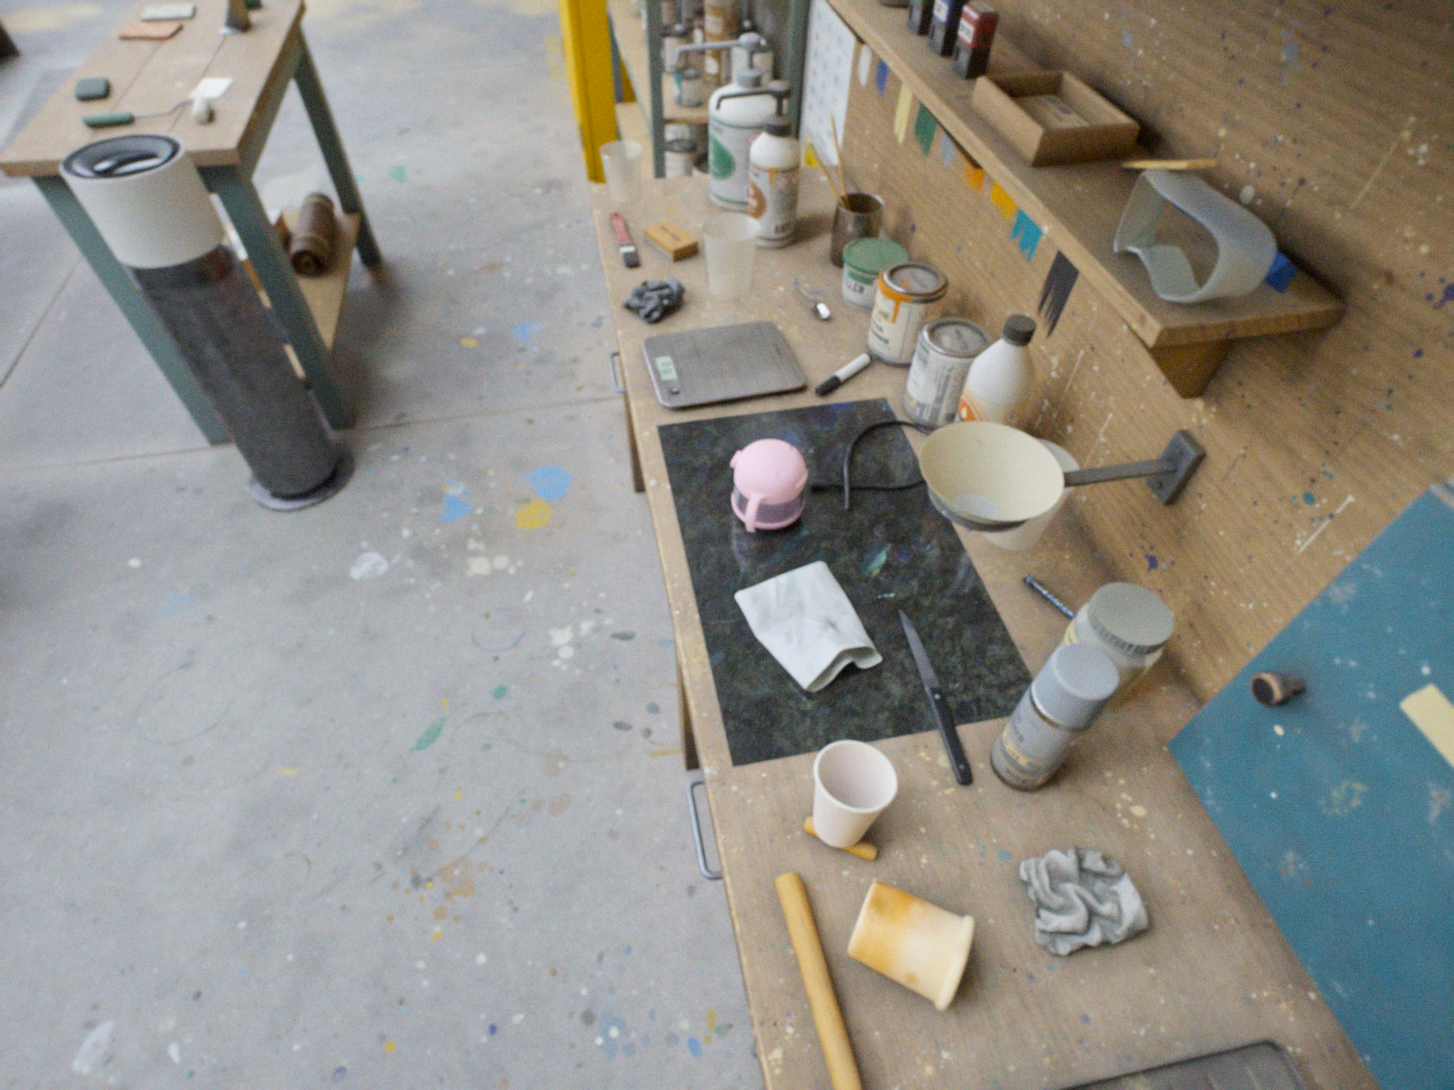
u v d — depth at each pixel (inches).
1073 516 42.95
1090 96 34.18
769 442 40.62
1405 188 23.80
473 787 70.07
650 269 59.05
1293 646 23.46
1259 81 28.04
